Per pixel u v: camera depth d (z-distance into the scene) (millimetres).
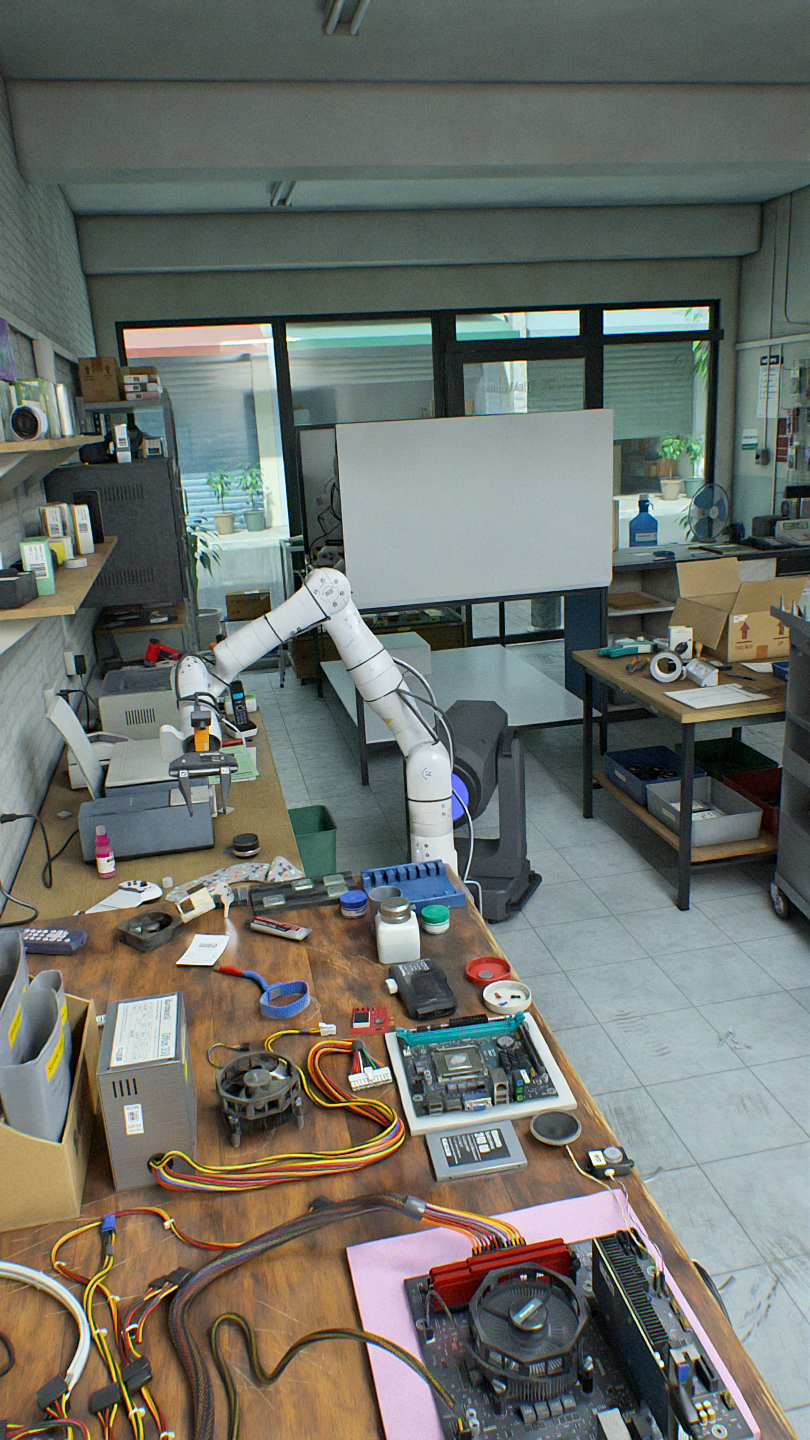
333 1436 817
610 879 3832
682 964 3227
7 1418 809
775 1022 2902
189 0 3138
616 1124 2528
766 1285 2046
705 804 3958
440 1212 964
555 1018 2980
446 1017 1375
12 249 3453
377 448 4503
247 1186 1080
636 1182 1065
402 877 1771
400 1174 1096
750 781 3990
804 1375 1854
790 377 6886
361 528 4586
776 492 7205
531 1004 1394
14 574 2067
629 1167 1075
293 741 5703
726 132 4328
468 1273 898
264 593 6862
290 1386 862
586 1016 2981
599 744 5193
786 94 4335
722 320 7420
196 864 2336
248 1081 1174
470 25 3471
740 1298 2020
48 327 4210
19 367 3311
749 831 3617
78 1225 1050
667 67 4026
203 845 2404
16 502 2964
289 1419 833
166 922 1668
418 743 2122
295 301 6783
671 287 7276
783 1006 2975
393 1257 973
